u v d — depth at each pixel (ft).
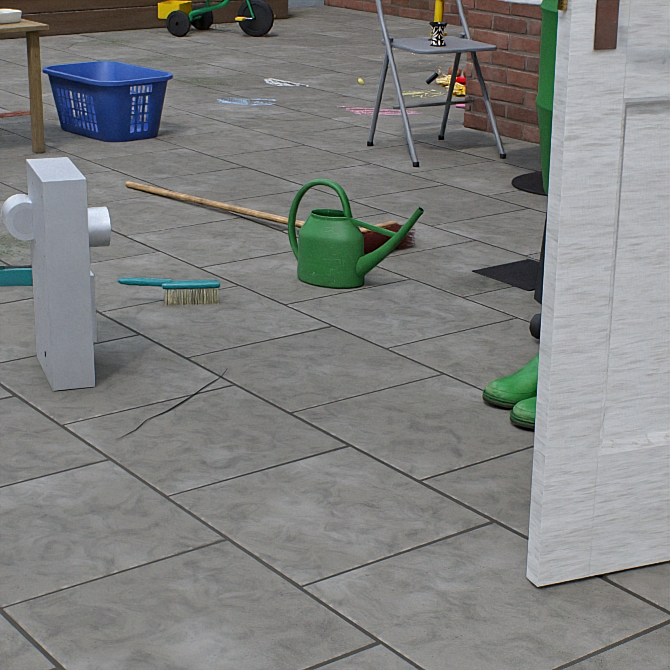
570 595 8.408
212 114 22.945
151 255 15.148
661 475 8.546
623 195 7.932
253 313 13.338
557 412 8.125
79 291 11.225
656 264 8.150
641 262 8.108
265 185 18.286
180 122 22.280
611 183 7.817
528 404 10.750
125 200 17.443
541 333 8.069
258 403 11.226
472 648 7.841
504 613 8.202
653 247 8.109
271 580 8.541
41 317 11.641
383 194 17.905
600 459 8.339
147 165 19.316
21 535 9.044
